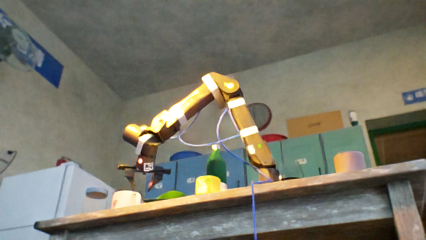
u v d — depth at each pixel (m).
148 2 3.194
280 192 0.967
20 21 3.131
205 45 3.613
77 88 3.635
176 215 1.093
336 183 0.921
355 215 0.915
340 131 2.715
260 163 1.109
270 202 1.008
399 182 0.902
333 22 3.392
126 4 3.211
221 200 1.011
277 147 2.835
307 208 0.965
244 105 1.229
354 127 2.691
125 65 3.845
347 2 3.210
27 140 2.946
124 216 1.107
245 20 3.361
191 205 1.040
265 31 3.471
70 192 2.352
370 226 1.194
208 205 1.041
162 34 3.494
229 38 3.540
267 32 3.482
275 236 1.281
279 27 3.433
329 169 2.606
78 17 3.326
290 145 2.804
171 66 3.859
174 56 3.737
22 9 3.179
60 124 3.320
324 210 0.947
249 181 2.780
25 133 2.942
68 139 3.375
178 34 3.494
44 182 2.445
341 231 1.236
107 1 3.185
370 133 3.262
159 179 1.255
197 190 1.173
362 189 0.939
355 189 0.945
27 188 2.475
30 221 2.324
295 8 3.257
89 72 3.864
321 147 2.948
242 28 3.439
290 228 0.956
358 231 1.236
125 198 1.210
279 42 3.589
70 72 3.589
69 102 3.488
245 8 3.251
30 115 3.025
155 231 1.092
